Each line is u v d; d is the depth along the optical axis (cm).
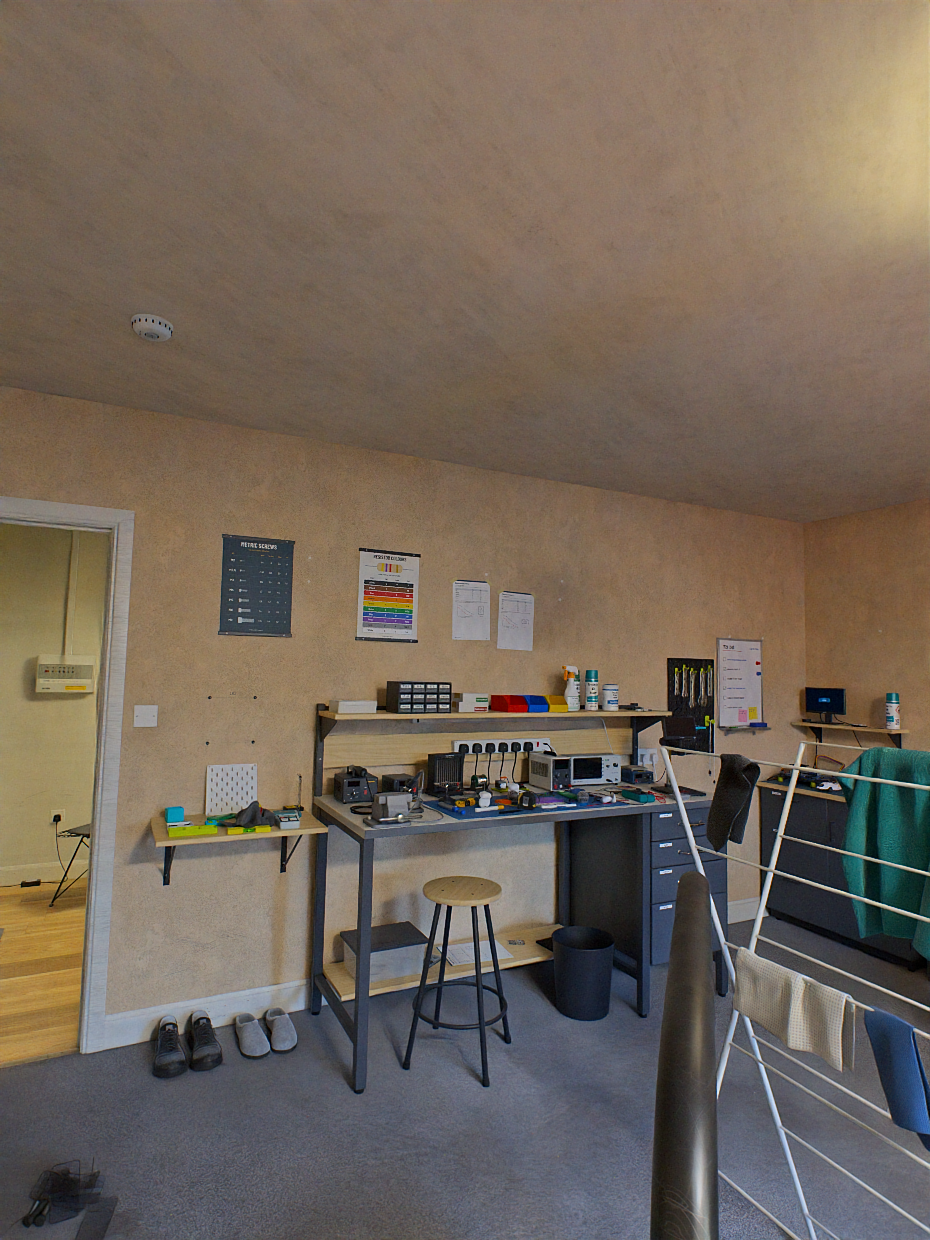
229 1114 223.6
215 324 208.6
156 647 277.1
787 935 389.7
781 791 409.5
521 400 261.8
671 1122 32.4
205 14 109.3
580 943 313.8
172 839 239.0
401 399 263.4
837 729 429.6
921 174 140.5
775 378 237.7
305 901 297.8
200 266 178.4
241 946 285.0
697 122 128.5
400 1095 235.6
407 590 327.3
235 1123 219.3
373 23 110.2
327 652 308.5
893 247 164.3
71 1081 239.4
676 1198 30.1
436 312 198.8
